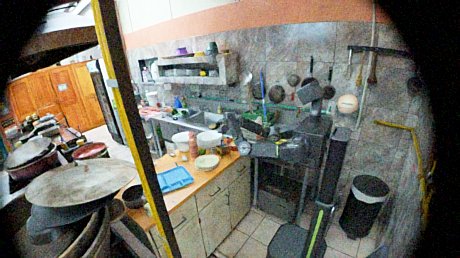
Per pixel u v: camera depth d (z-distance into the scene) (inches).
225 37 89.98
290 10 67.68
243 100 99.18
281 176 91.53
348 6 55.24
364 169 74.74
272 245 64.40
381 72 57.68
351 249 68.54
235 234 81.33
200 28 96.78
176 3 101.19
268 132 57.07
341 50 62.97
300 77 76.60
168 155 72.50
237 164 68.89
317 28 64.66
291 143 38.75
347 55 62.43
